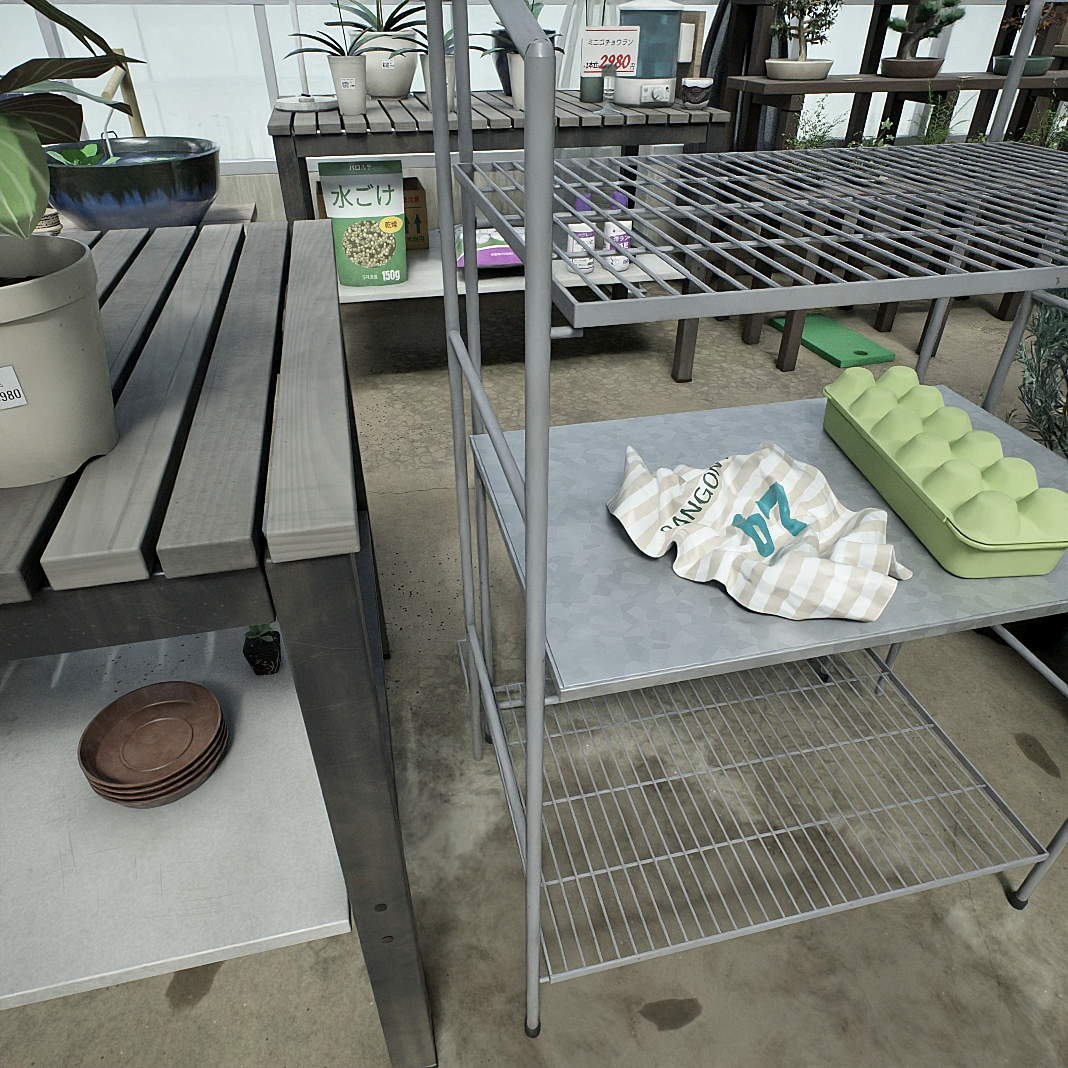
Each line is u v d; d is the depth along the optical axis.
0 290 0.353
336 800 0.514
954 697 1.218
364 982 0.863
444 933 0.908
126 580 0.376
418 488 1.739
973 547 0.589
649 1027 0.825
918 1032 0.821
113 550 0.366
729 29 2.325
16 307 0.361
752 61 2.224
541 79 0.305
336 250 1.882
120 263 0.766
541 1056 0.802
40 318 0.373
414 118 1.749
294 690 0.795
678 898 0.944
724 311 0.380
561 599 0.591
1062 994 0.853
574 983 0.862
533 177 0.326
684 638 0.555
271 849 0.646
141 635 0.405
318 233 0.866
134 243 0.830
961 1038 0.817
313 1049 0.808
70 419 0.410
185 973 0.870
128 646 0.849
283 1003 0.845
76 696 0.788
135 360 0.582
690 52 1.963
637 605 0.585
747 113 2.287
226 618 0.411
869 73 2.466
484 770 1.101
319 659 0.440
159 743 0.705
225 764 0.718
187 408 0.504
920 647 1.312
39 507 0.397
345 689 0.458
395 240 1.884
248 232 0.870
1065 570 0.622
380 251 1.879
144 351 0.574
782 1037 0.817
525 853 0.665
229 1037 0.817
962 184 0.604
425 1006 0.710
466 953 0.889
